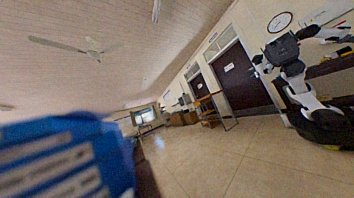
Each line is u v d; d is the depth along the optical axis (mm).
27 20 1085
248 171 840
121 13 1363
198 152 1493
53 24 1200
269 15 1506
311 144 857
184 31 2134
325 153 734
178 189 946
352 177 547
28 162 140
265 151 985
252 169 843
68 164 160
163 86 5461
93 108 4543
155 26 1753
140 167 297
